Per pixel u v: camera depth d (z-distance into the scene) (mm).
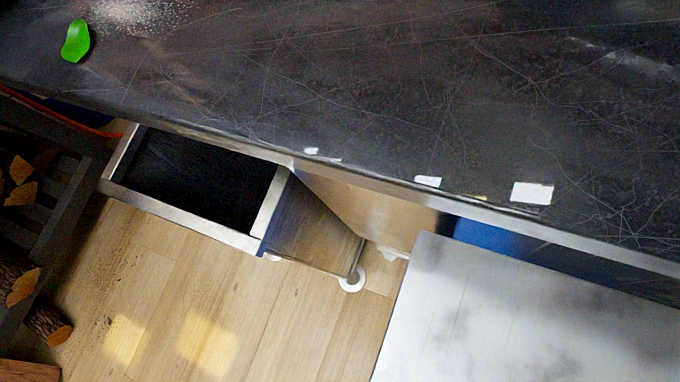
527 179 156
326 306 1022
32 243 1177
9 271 1080
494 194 158
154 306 1177
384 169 176
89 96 256
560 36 172
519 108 167
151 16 264
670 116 148
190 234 1225
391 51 196
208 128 216
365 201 378
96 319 1223
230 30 237
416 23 198
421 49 191
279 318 1049
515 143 162
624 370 217
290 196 492
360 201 387
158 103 234
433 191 167
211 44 237
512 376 232
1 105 952
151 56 250
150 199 504
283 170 459
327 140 190
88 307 1248
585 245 155
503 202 156
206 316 1114
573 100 161
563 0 178
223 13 244
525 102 167
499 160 162
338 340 984
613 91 158
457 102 176
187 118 223
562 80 165
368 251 1038
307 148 192
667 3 163
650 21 163
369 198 357
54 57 282
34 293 1170
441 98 179
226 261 1155
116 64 258
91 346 1191
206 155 721
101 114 1450
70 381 1175
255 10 236
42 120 1049
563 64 168
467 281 257
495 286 251
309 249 616
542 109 164
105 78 257
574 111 160
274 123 203
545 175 155
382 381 252
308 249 611
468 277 257
